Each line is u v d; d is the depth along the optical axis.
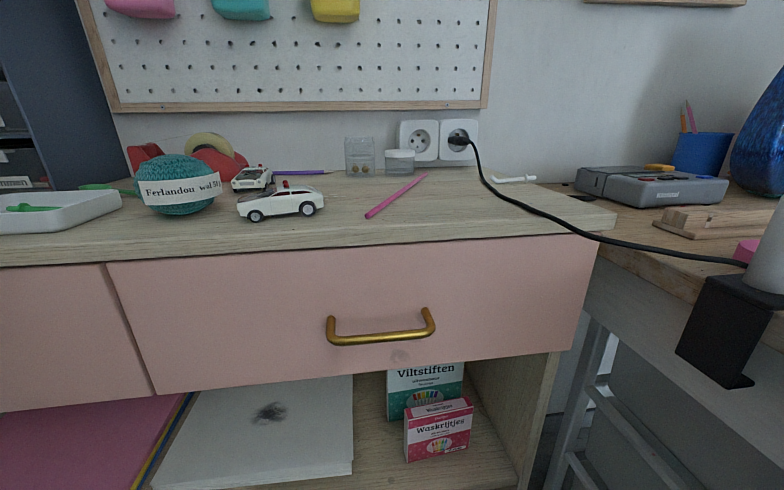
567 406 0.530
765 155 0.464
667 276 0.293
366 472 0.503
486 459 0.519
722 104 0.632
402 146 0.537
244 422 0.554
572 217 0.300
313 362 0.329
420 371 0.549
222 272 0.278
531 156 0.620
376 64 0.503
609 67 0.576
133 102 0.479
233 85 0.488
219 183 0.320
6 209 0.311
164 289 0.277
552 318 0.350
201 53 0.467
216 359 0.312
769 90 0.461
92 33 0.439
